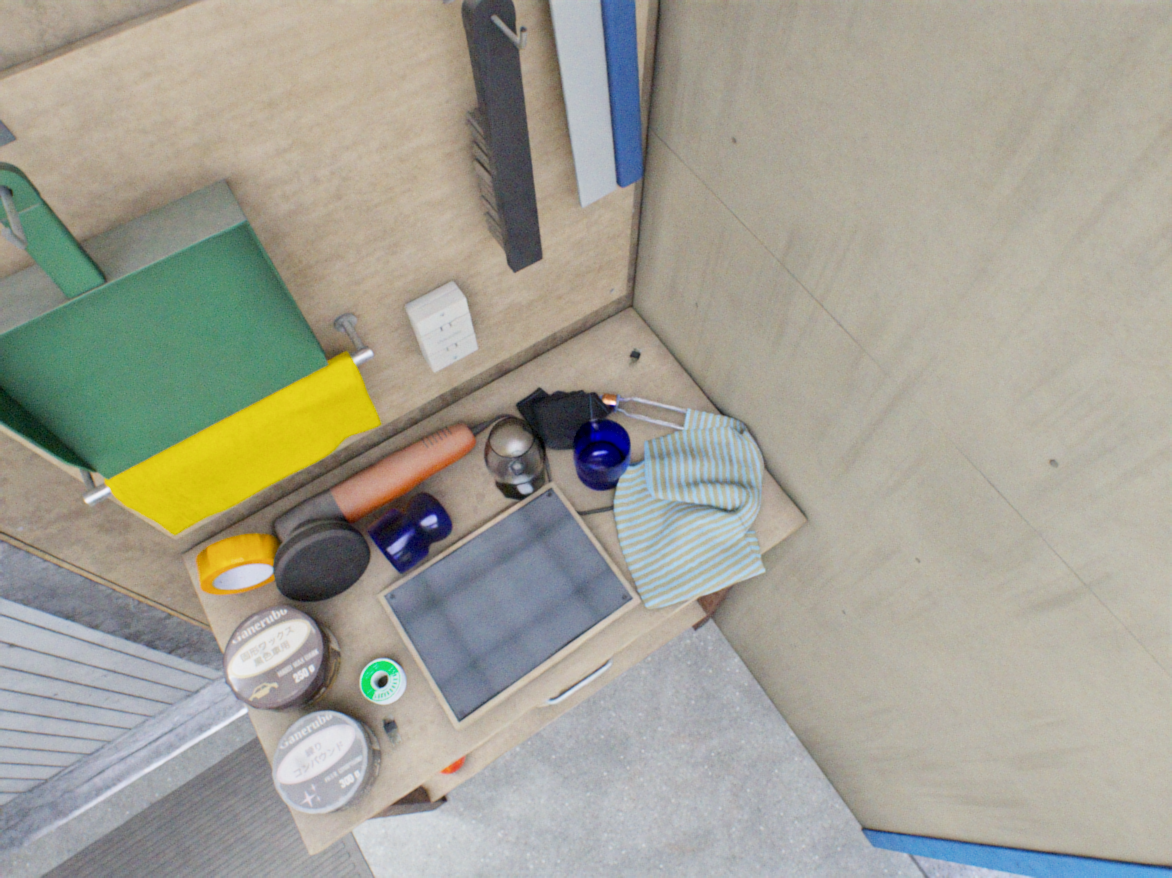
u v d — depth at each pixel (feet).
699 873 5.373
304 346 2.472
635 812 5.553
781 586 4.433
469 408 3.916
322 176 2.314
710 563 3.485
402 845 5.456
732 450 3.788
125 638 4.284
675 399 3.937
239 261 2.165
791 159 2.418
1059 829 3.064
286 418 2.766
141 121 1.866
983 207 1.873
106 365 2.142
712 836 5.479
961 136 1.822
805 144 2.324
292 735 2.996
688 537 3.531
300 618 3.165
